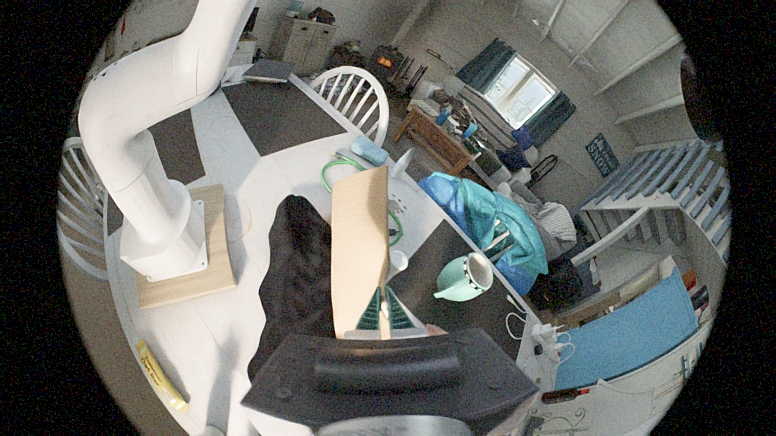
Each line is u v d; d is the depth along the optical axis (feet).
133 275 0.333
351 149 1.733
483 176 9.005
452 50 9.131
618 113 4.845
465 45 8.539
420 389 0.190
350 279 0.795
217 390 0.374
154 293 0.383
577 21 2.920
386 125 2.139
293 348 0.272
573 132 7.427
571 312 5.779
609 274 4.868
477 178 9.376
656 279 4.765
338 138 1.782
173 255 0.452
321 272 0.933
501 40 7.218
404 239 1.472
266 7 3.541
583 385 1.328
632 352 0.845
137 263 0.286
